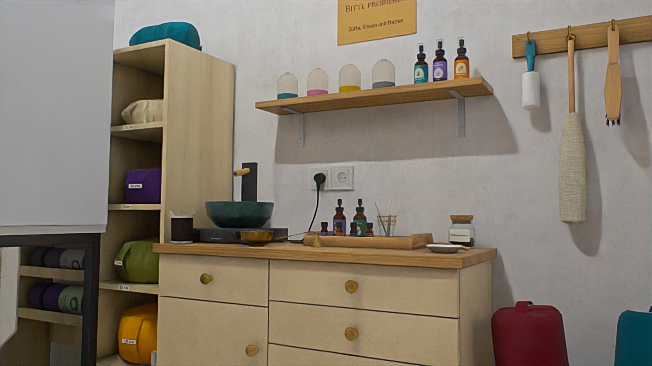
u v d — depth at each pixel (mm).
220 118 2074
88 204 1729
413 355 1313
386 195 1831
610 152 1517
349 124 1914
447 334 1276
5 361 2399
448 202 1728
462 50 1647
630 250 1480
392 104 1837
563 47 1577
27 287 2496
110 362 1931
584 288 1528
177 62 1875
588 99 1552
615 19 1531
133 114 1963
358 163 1888
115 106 2080
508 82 1661
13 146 1514
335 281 1425
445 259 1274
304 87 2013
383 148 1847
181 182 1879
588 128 1548
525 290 1603
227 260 1599
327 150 1950
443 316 1284
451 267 1266
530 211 1609
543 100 1610
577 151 1495
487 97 1689
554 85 1598
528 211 1612
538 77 1577
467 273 1356
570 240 1553
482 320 1496
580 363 1522
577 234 1545
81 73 1717
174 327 1682
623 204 1495
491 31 1695
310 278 1462
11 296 2916
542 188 1597
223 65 2097
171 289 1697
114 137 2072
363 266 1389
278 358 1495
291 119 2032
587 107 1552
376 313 1365
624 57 1515
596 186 1529
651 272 1454
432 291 1300
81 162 1709
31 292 2477
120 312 2079
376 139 1861
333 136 1942
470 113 1712
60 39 1652
